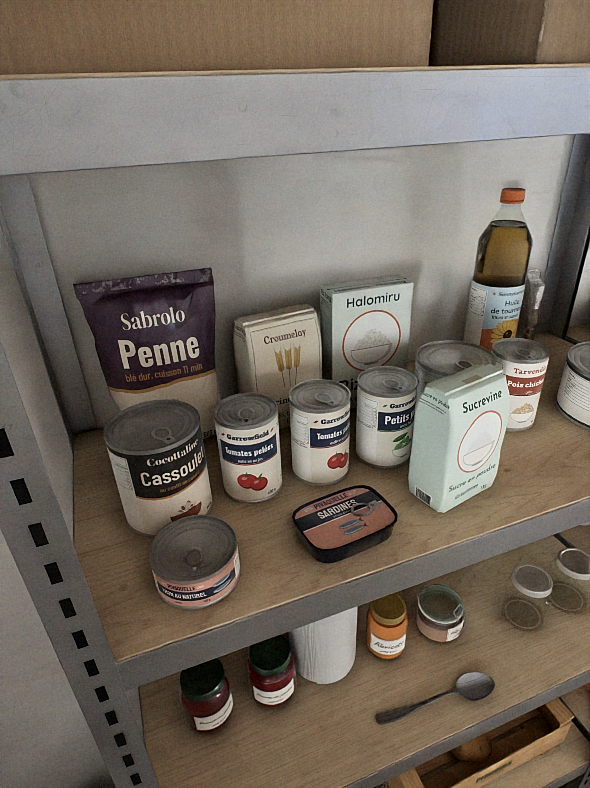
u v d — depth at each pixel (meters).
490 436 0.555
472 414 0.524
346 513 0.551
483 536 0.548
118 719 0.466
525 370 0.663
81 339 0.700
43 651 0.934
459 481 0.562
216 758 0.751
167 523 0.549
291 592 0.491
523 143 0.807
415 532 0.553
